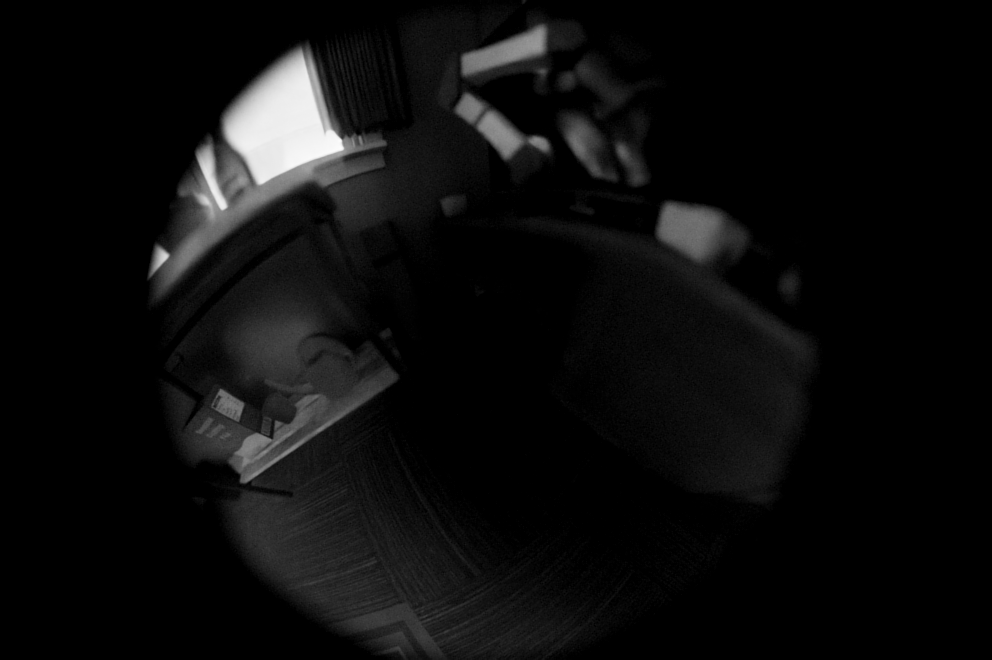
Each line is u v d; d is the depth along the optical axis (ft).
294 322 1.298
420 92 0.694
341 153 0.705
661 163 0.376
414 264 2.156
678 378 0.462
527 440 1.591
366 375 1.450
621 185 0.660
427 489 1.257
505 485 1.269
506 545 0.806
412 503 1.128
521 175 0.770
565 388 1.256
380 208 1.438
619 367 0.757
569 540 0.742
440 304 2.815
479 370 2.330
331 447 1.489
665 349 0.492
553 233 0.705
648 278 0.439
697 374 0.372
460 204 1.384
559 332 1.162
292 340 1.343
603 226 0.724
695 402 0.387
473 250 2.048
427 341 2.313
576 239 0.629
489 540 0.857
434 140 1.236
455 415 1.892
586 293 0.720
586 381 1.025
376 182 1.217
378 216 1.481
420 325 2.125
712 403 0.316
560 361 0.990
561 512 0.972
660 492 0.760
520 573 0.574
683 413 0.461
